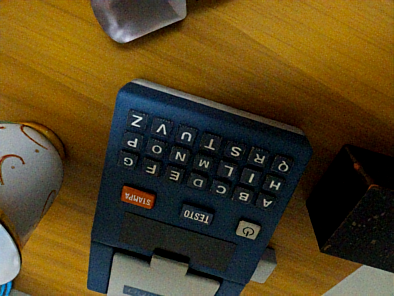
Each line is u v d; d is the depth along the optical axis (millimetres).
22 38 149
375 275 571
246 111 155
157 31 139
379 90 140
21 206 127
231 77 146
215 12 131
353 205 133
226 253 158
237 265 161
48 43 149
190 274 165
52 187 152
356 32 128
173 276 164
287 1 125
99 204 153
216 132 133
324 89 143
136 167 142
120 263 164
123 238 159
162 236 157
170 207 150
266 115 155
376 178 130
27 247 252
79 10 138
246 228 148
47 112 172
